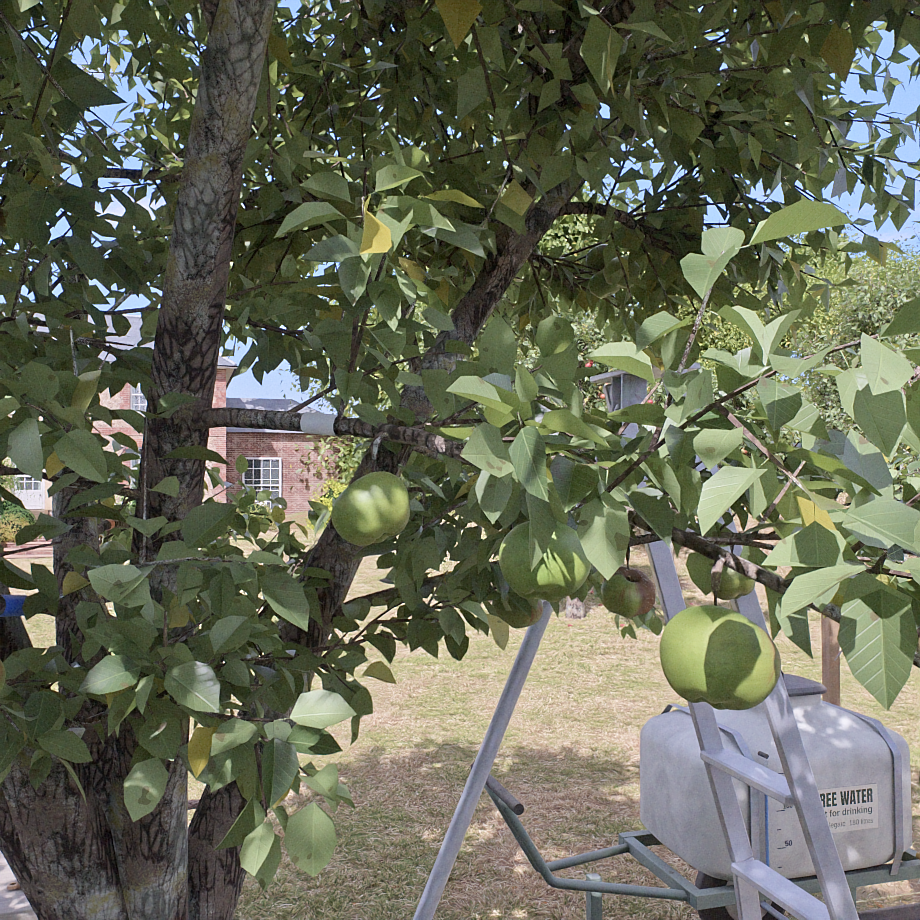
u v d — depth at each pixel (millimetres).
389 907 3828
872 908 3854
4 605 1035
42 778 1148
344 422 1030
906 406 603
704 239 681
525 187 1696
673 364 990
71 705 1204
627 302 2163
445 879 1845
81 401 1045
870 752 3015
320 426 1040
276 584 927
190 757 982
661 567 2179
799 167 1734
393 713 6842
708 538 816
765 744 2954
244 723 952
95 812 1378
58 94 2496
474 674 8174
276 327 1376
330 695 963
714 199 2167
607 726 6606
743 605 1887
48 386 984
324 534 1705
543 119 1429
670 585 2188
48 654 1057
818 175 1658
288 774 931
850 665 571
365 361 1111
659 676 8251
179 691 909
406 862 4264
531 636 1911
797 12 1445
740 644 724
